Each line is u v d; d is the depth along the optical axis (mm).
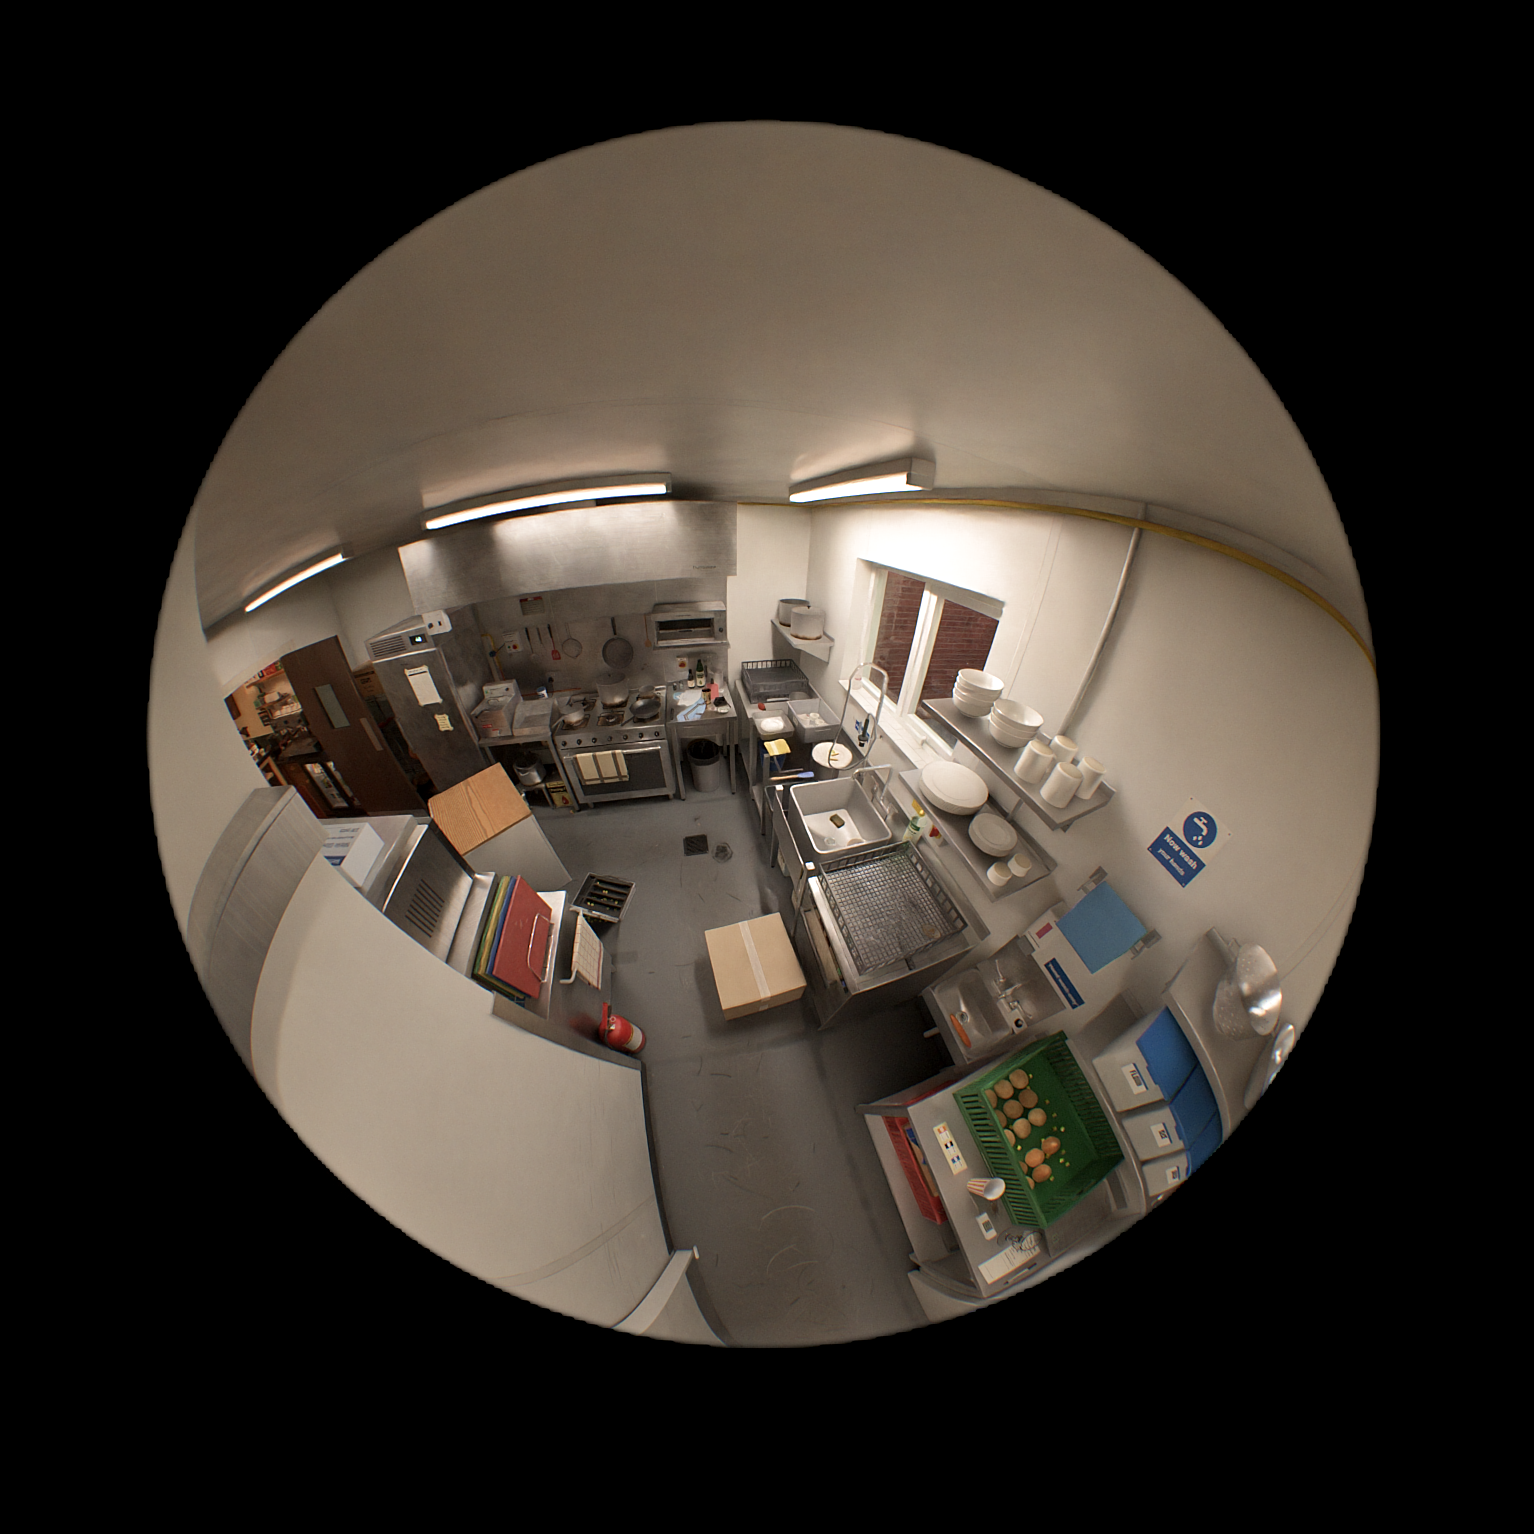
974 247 75
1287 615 203
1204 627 419
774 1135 1101
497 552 1545
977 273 103
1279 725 259
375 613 1965
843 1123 1141
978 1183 423
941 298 150
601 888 2268
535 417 431
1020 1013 946
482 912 791
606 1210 430
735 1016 1609
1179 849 503
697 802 3114
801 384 402
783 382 398
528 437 530
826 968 1414
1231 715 380
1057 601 821
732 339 271
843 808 2263
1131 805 651
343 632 1897
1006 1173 417
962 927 1175
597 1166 549
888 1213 694
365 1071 160
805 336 260
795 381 392
